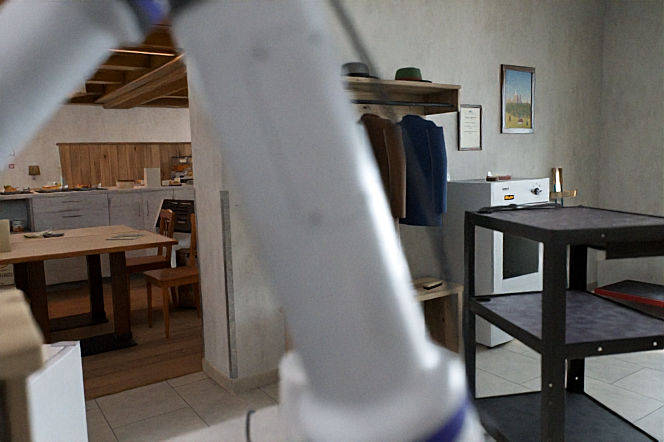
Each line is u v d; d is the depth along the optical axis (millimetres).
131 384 3225
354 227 416
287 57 384
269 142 394
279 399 2960
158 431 2650
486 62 4019
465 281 2377
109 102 10901
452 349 3596
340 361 434
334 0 432
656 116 4538
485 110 4053
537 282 3815
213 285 3158
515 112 4231
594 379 3101
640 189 4696
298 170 398
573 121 4695
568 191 4564
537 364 3343
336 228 410
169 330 4242
